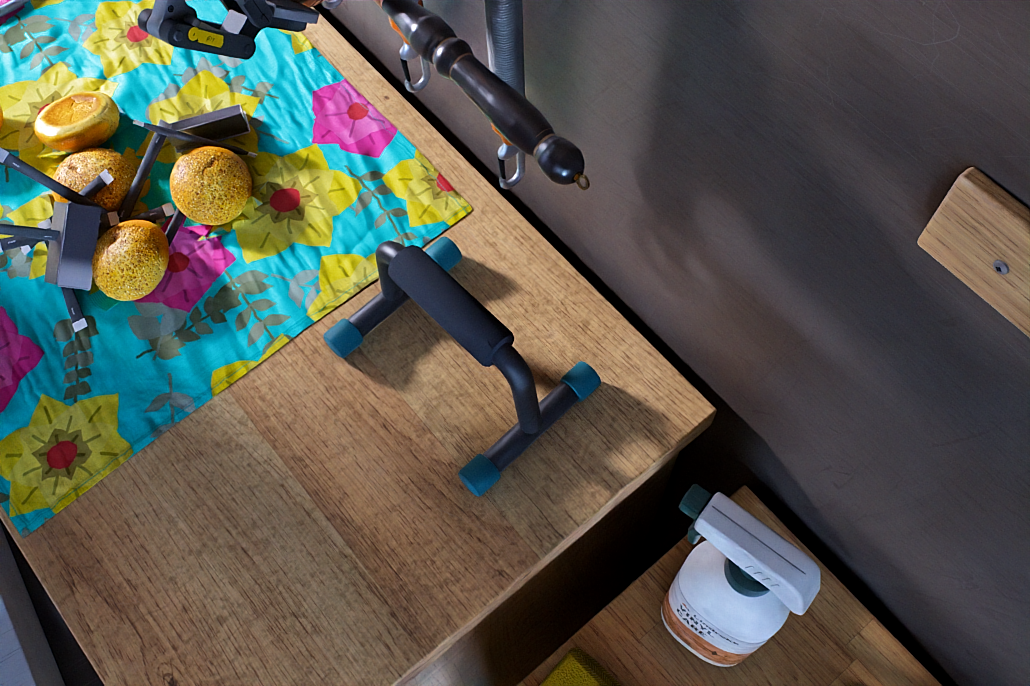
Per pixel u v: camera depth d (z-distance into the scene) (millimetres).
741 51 546
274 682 754
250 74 1003
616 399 844
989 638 736
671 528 1229
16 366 872
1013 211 447
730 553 617
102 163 919
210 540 802
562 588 1104
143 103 992
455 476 819
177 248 919
